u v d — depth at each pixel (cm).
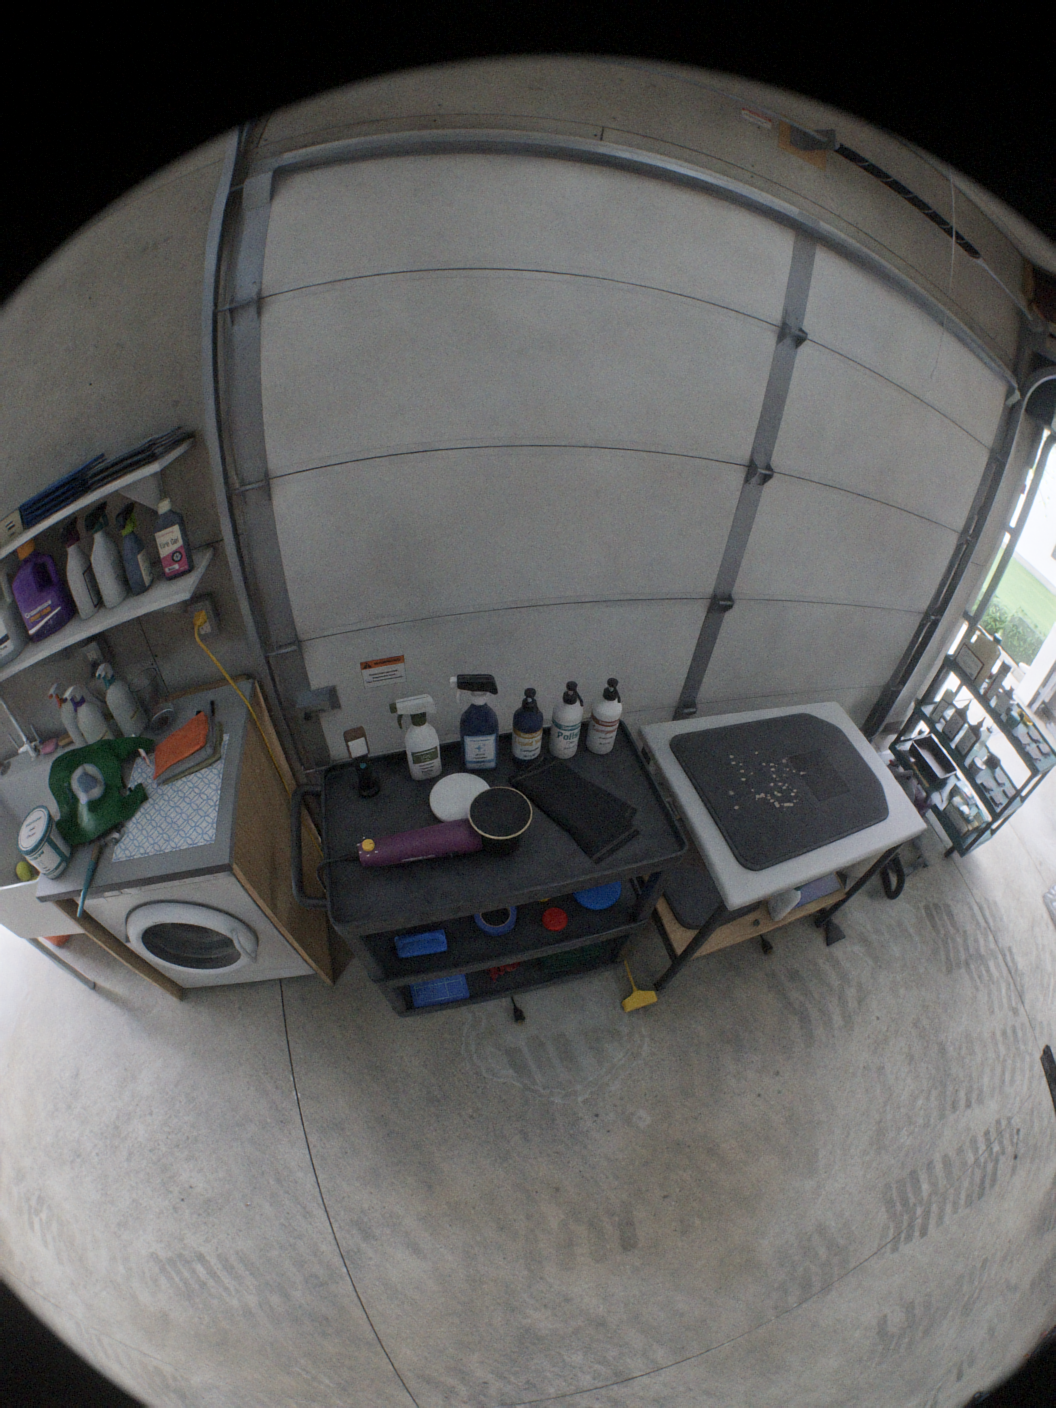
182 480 79.2
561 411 97.1
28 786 103.2
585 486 115.8
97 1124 98.7
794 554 149.6
